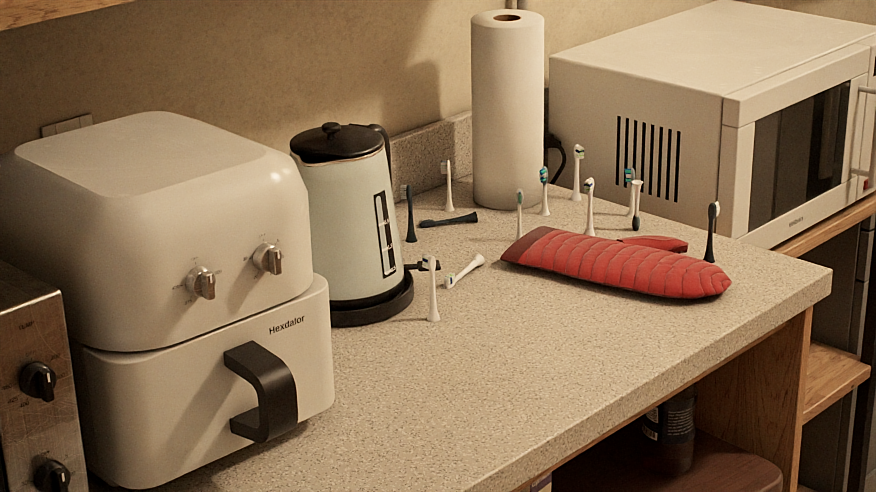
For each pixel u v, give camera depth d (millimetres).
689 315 1820
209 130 1542
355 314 1802
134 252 1349
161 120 1577
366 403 1631
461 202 2192
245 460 1525
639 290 1860
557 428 1572
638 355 1724
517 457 1520
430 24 2174
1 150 1702
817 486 2853
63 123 1748
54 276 1405
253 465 1515
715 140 2118
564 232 2014
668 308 1840
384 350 1750
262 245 1433
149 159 1462
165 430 1420
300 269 1488
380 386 1667
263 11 1934
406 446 1544
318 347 1531
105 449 1434
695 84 2134
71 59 1738
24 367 1289
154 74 1832
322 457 1527
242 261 1427
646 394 1674
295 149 1783
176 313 1389
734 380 2093
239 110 1949
